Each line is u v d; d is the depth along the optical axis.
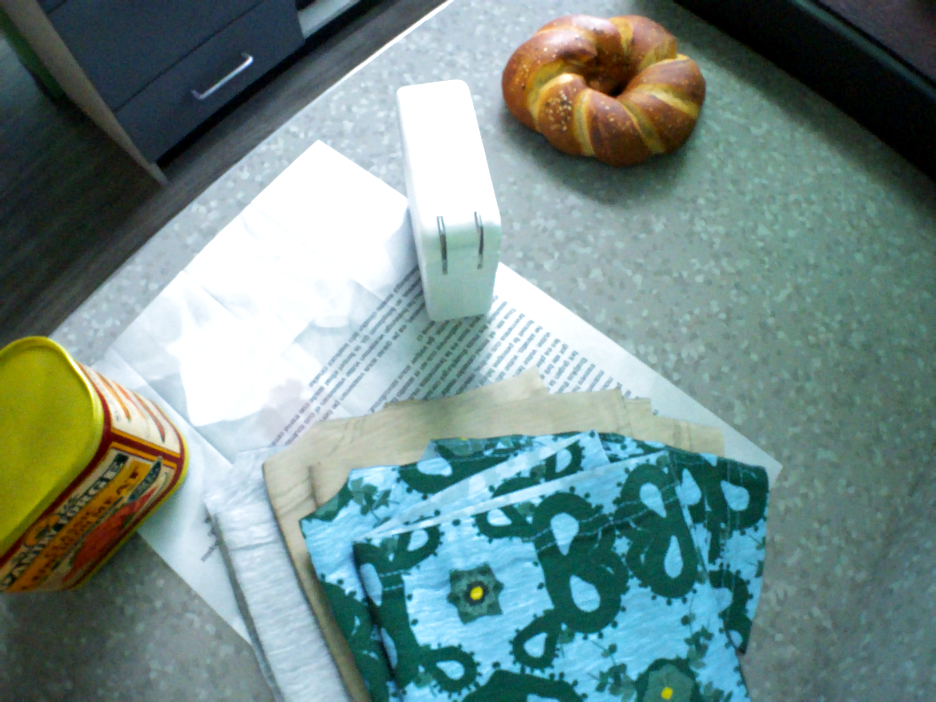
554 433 0.253
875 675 0.192
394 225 0.303
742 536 0.249
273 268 0.294
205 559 0.246
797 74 0.342
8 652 0.228
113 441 0.195
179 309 0.286
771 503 0.257
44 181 1.386
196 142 1.420
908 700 0.167
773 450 0.266
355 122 0.327
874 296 0.294
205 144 1.418
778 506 0.257
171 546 0.247
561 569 0.225
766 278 0.296
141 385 0.272
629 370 0.278
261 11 1.220
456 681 0.208
